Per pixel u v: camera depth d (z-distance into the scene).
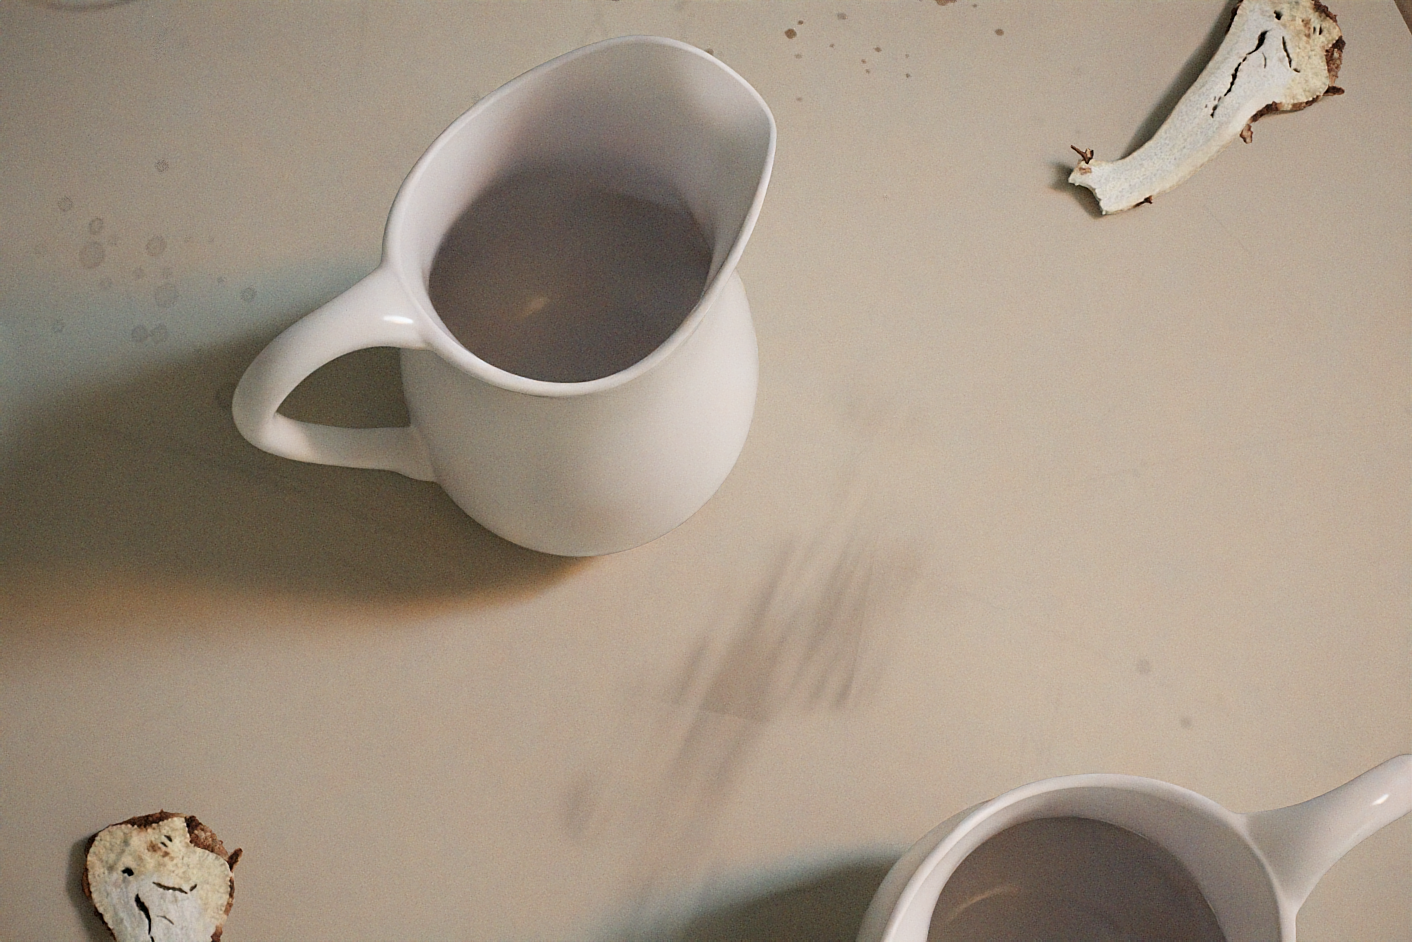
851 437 0.448
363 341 0.350
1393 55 0.475
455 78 0.474
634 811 0.424
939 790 0.425
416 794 0.425
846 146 0.468
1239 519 0.442
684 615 0.436
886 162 0.467
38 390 0.451
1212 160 0.463
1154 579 0.438
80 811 0.424
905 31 0.477
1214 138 0.462
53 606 0.437
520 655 0.434
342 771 0.427
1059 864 0.410
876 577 0.438
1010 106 0.471
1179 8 0.478
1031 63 0.474
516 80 0.372
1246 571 0.439
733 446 0.413
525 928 0.417
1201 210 0.463
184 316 0.456
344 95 0.472
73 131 0.470
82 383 0.452
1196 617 0.436
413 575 0.439
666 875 0.420
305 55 0.475
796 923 0.417
